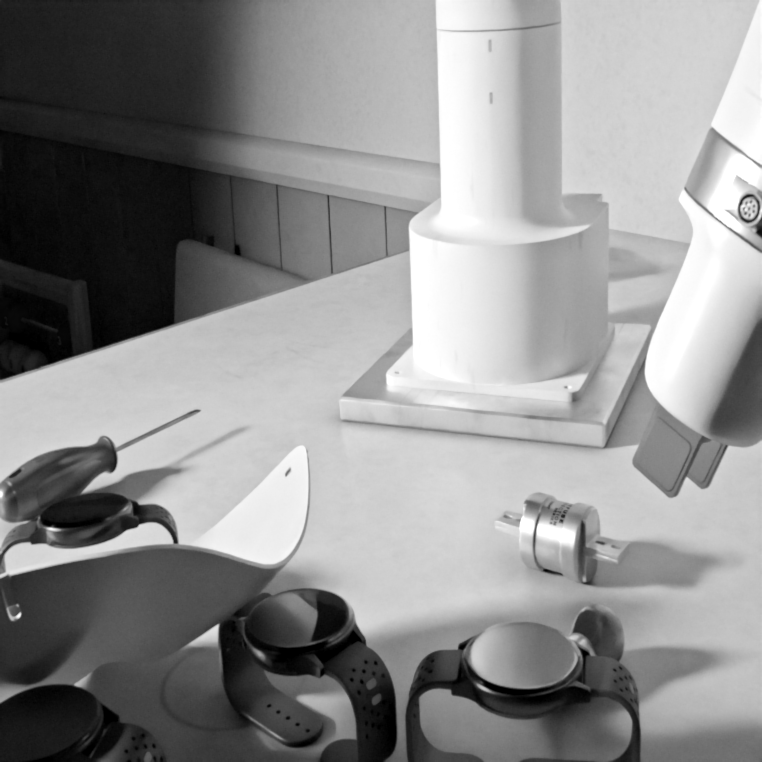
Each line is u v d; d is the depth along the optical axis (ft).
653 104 3.623
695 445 1.423
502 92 2.310
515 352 2.361
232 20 5.205
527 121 2.332
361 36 4.580
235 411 2.532
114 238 6.360
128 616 1.332
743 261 1.322
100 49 6.137
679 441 1.434
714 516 1.969
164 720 1.552
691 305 1.368
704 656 1.608
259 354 2.860
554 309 2.362
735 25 3.363
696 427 1.384
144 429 2.471
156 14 5.666
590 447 2.251
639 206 3.734
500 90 2.310
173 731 1.530
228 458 2.309
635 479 2.114
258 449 2.340
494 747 1.460
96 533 1.712
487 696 1.309
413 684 1.387
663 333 1.406
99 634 1.336
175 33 5.571
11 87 7.028
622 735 1.466
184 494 2.173
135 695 1.607
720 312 1.343
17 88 6.969
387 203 4.585
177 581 1.320
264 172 5.137
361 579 1.853
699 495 2.042
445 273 2.374
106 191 6.328
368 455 2.281
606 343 2.581
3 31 6.967
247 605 1.530
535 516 1.800
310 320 3.080
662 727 1.475
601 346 2.551
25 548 2.018
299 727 1.506
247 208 5.349
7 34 6.934
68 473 2.117
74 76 6.407
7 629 1.279
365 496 2.119
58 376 2.805
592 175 3.853
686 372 1.367
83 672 1.394
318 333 2.978
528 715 1.300
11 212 7.308
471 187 2.377
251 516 1.639
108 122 6.110
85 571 1.247
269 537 1.583
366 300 3.212
